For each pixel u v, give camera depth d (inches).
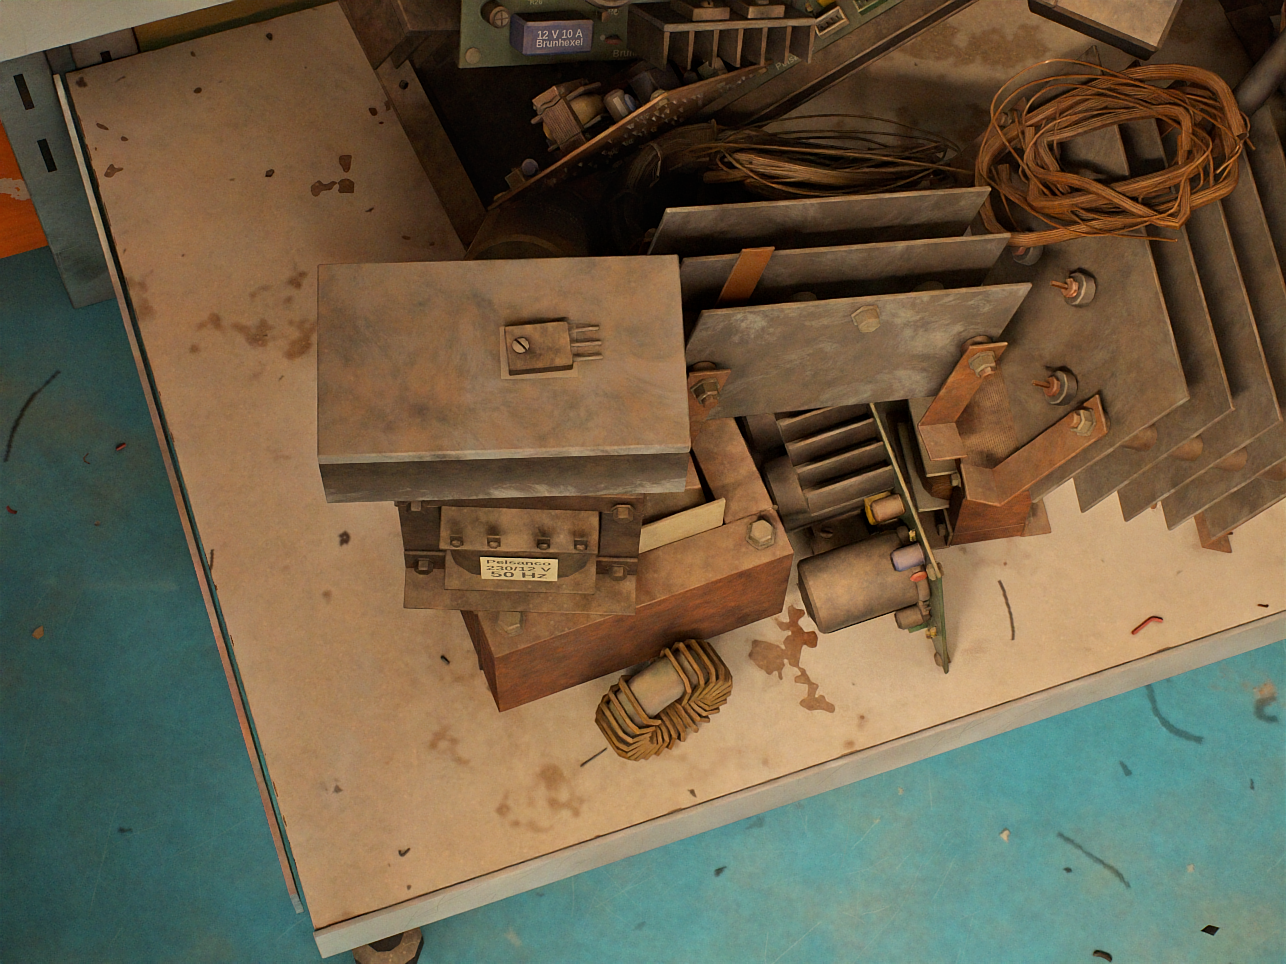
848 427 35.49
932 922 43.35
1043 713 38.07
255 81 42.99
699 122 40.17
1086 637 37.88
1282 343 35.84
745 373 33.51
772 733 37.07
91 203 41.76
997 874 43.79
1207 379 34.34
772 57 37.08
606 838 36.22
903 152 36.09
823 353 33.65
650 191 38.30
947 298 33.29
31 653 45.77
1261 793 44.57
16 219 49.12
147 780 44.56
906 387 35.22
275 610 38.02
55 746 44.87
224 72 43.08
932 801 44.46
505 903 43.47
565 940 43.15
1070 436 34.87
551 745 36.95
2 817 44.20
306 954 43.00
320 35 43.50
